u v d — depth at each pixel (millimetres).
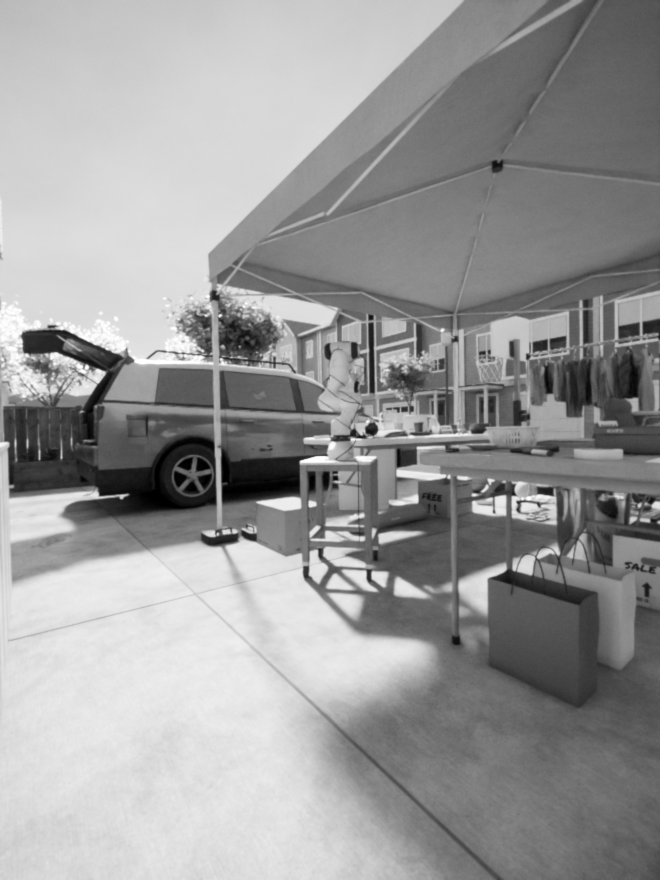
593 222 3026
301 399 5360
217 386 3083
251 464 4823
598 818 859
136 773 994
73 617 1846
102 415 3957
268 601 1979
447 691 1281
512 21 1167
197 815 883
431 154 2232
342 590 2097
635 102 1870
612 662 1388
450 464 1427
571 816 865
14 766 1022
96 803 916
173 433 4298
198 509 4351
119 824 866
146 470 4154
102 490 3971
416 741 1079
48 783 971
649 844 804
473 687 1298
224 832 844
